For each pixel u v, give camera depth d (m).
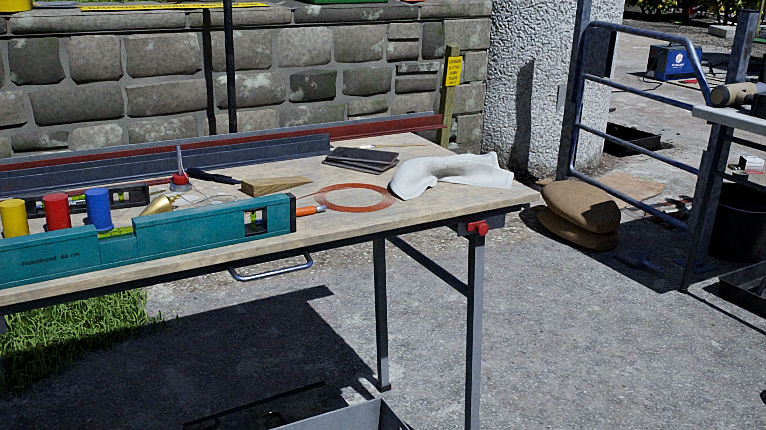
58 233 1.076
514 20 3.892
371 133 1.888
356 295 2.749
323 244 1.308
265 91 3.379
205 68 3.218
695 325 2.621
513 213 3.594
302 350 2.384
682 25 11.267
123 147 1.628
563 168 3.809
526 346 2.452
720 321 2.654
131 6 3.082
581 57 3.615
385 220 1.344
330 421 1.857
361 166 1.605
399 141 1.837
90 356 2.312
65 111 2.969
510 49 3.948
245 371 2.263
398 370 2.295
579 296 2.800
